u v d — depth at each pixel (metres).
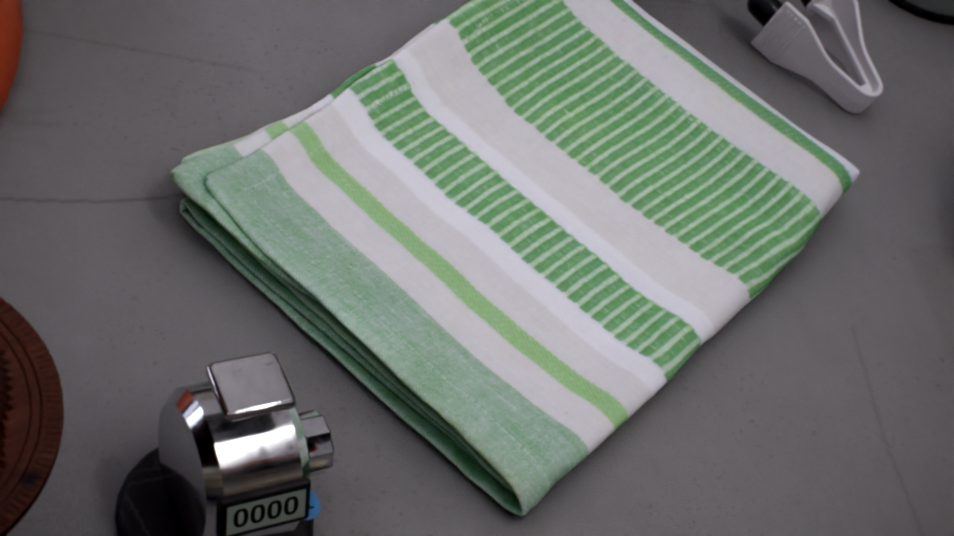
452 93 0.665
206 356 0.565
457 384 0.565
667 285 0.629
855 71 0.748
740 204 0.665
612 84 0.690
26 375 0.436
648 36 0.704
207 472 0.474
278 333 0.579
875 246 0.691
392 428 0.566
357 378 0.572
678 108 0.688
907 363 0.652
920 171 0.730
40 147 0.606
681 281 0.632
